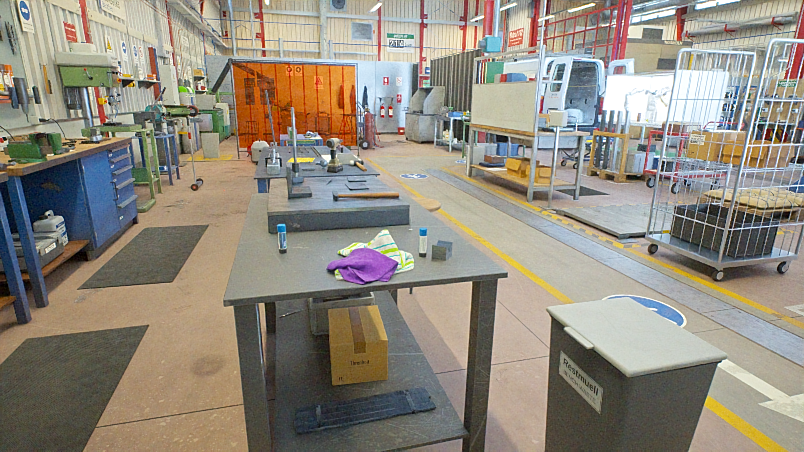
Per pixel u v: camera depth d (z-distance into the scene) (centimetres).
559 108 1038.9
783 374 217.5
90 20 554.2
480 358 139.6
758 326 263.7
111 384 201.9
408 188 649.9
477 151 748.7
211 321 260.5
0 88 346.0
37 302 272.6
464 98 1137.3
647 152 668.4
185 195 584.5
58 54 444.6
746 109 1222.0
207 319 262.8
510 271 342.7
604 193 631.9
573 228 459.7
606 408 128.6
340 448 140.0
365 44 2003.3
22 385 200.3
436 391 167.9
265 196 224.5
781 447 171.4
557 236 431.8
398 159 953.1
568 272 342.3
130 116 671.6
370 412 154.6
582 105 1237.6
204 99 1151.3
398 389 168.8
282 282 121.3
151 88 804.1
